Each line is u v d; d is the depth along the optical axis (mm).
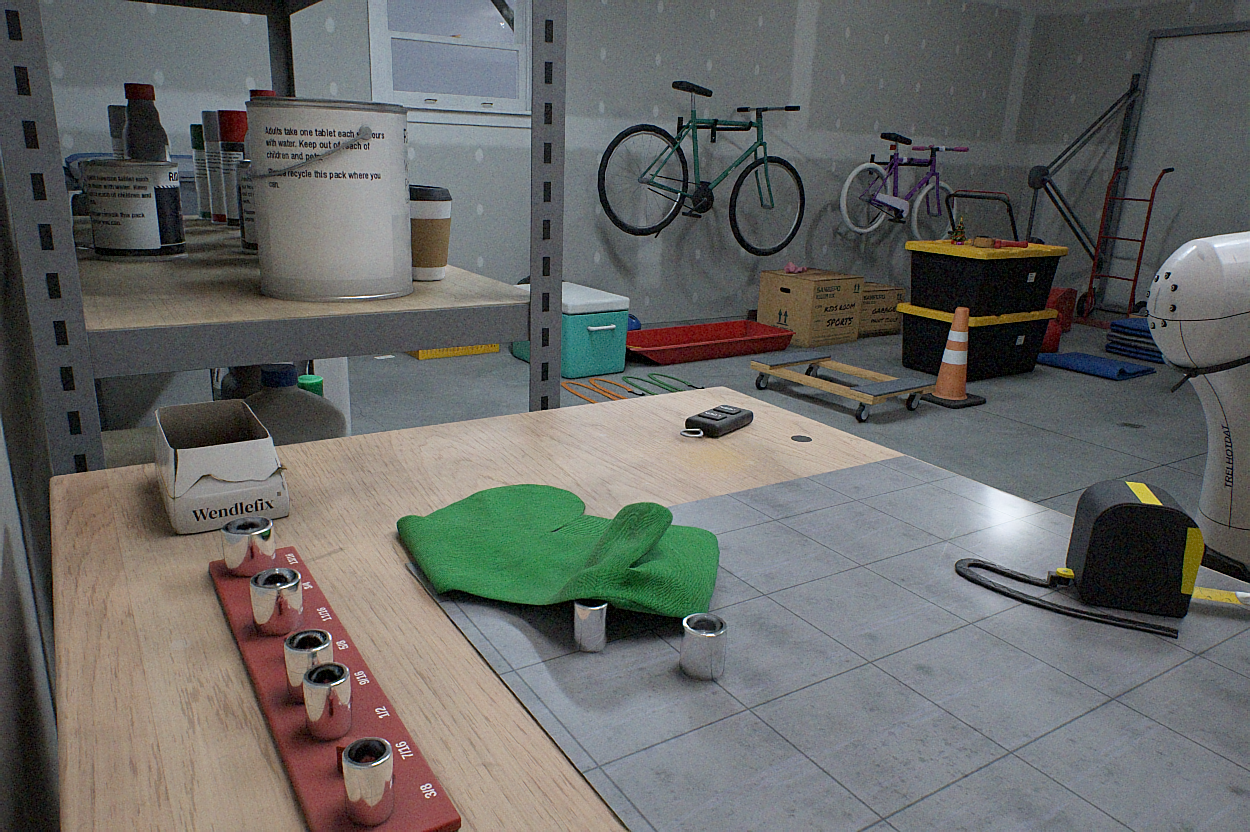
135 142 1275
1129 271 7102
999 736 381
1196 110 6545
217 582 479
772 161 5797
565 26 864
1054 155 7519
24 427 982
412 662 422
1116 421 4098
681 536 505
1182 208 6711
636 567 448
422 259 1025
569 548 534
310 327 814
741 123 5585
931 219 7272
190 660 416
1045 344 5530
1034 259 4711
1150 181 6880
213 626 446
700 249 6095
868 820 330
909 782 351
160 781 338
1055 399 4447
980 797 344
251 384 1360
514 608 472
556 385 970
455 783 343
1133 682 425
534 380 954
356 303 880
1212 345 627
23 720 555
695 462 709
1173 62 6635
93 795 329
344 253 872
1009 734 383
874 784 349
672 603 448
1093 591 496
